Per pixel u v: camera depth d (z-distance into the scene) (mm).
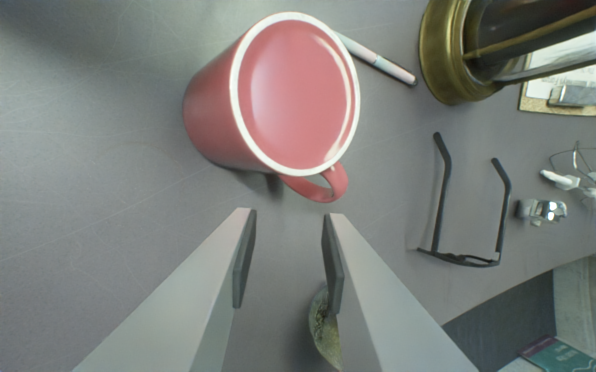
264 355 286
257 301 276
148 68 214
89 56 198
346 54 176
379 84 323
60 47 191
